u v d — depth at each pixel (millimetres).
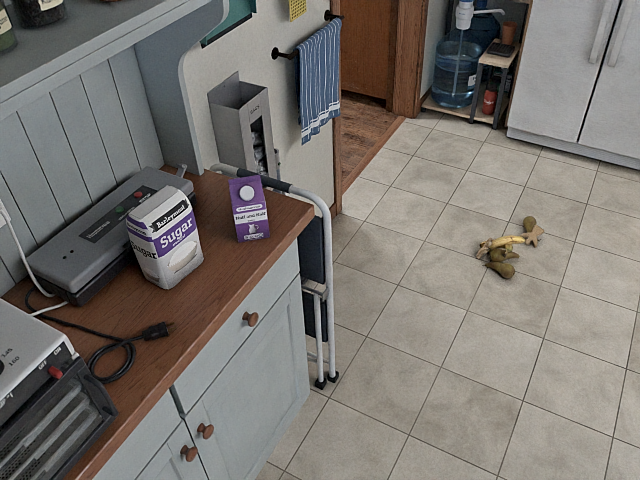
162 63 1256
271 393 1573
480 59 3011
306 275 1705
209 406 1262
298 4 1759
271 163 1810
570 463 1779
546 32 2646
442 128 3253
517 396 1966
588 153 2964
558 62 2704
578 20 2542
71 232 1186
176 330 1081
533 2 2594
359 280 2400
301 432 1897
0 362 745
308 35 1968
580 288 2321
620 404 1924
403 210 2727
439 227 2629
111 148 1305
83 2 964
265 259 1215
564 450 1812
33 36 862
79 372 817
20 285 1182
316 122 2060
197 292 1151
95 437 897
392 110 3390
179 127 1366
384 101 3503
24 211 1146
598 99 2717
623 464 1768
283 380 1624
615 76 2611
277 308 1424
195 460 1283
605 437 1838
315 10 1956
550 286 2336
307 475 1786
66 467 855
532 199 2755
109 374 1011
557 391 1973
